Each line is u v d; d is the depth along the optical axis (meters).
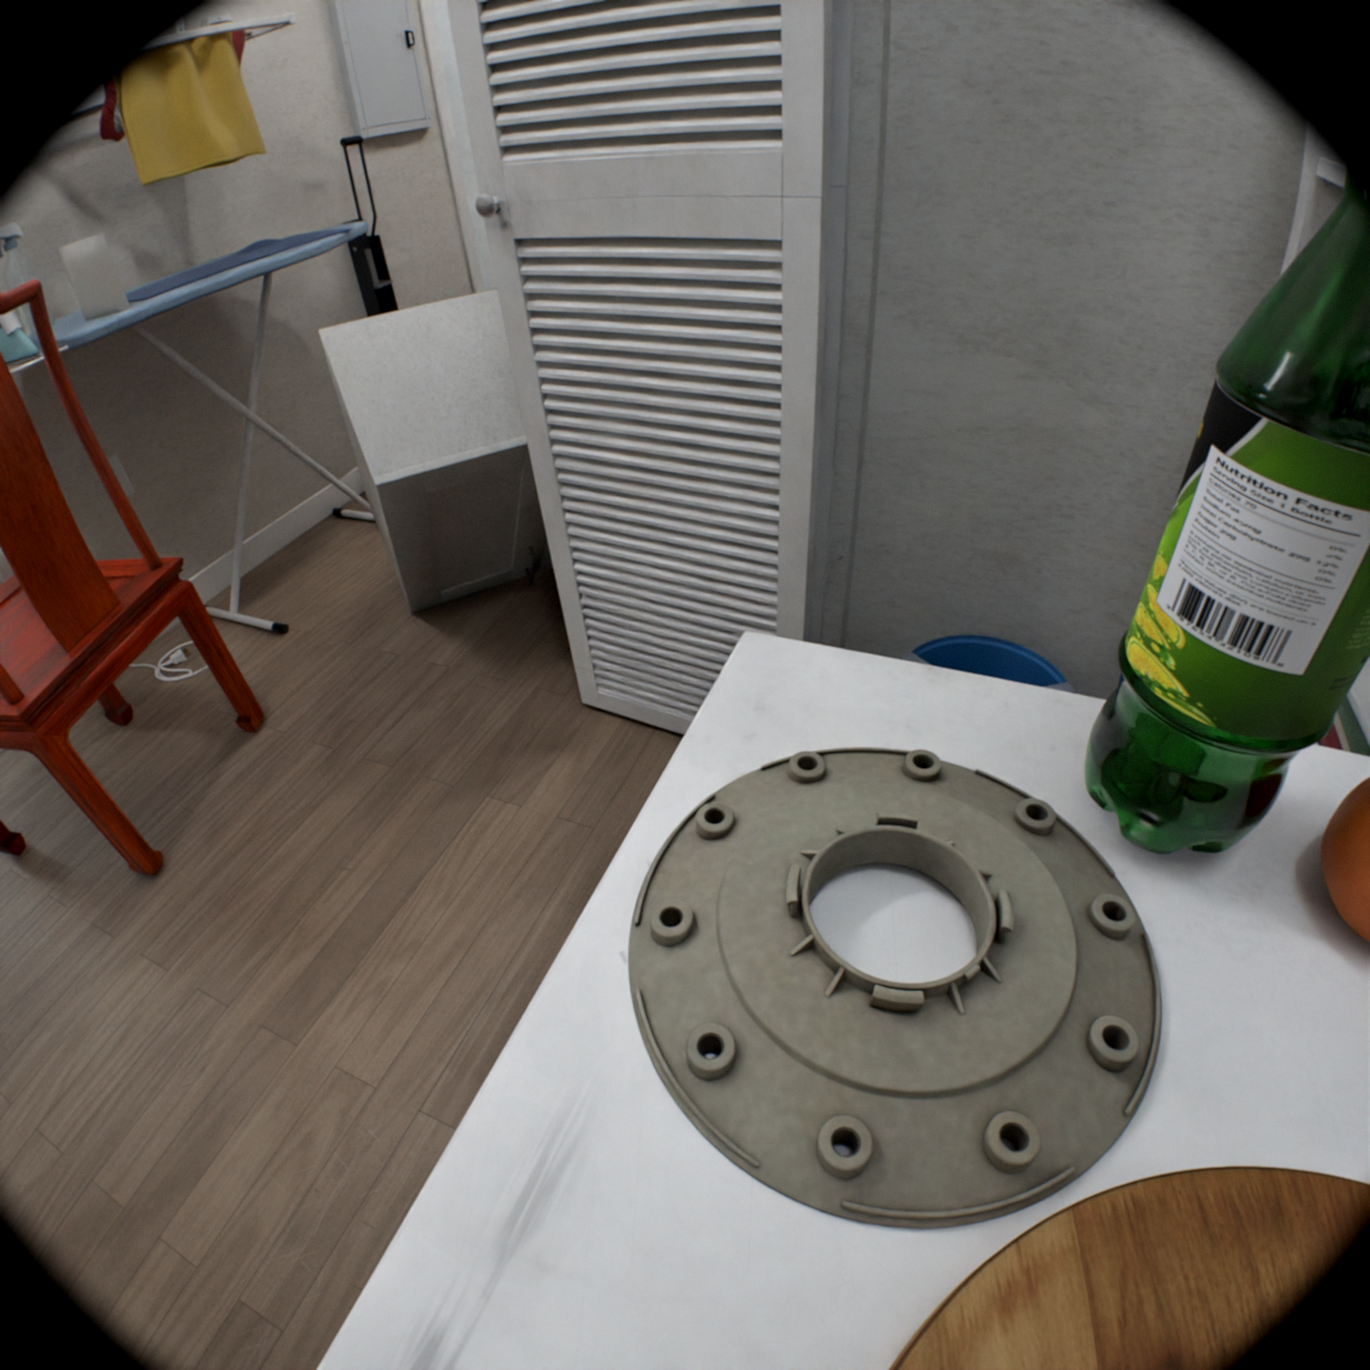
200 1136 1.019
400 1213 0.942
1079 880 0.225
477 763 1.580
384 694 1.776
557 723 1.659
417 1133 1.023
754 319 0.960
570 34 0.831
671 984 0.211
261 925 1.302
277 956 1.253
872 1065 0.182
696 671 1.442
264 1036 1.141
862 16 0.811
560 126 0.912
